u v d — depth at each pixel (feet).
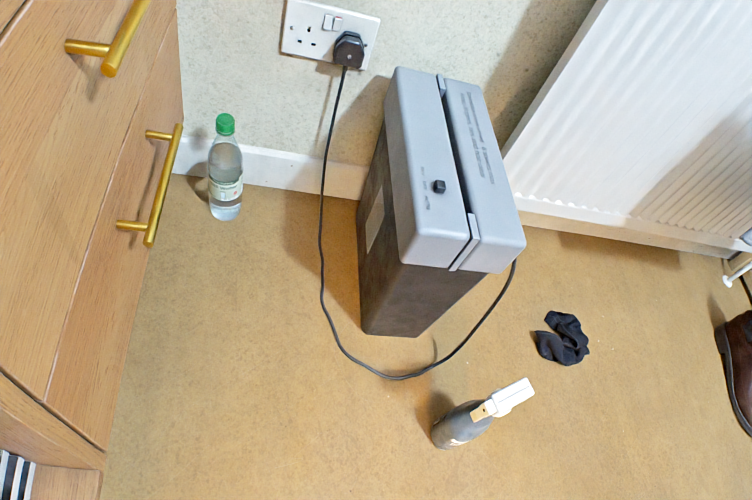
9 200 0.754
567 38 2.202
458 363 2.638
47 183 0.907
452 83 2.224
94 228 1.237
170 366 2.148
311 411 2.239
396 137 2.021
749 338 3.124
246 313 2.417
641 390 2.934
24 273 0.837
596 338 3.066
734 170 2.562
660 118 2.194
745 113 2.192
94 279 1.265
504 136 2.751
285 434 2.142
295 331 2.445
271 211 2.831
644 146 2.371
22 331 0.841
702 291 3.757
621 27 1.786
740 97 2.074
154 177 1.890
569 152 2.406
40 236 0.897
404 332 2.533
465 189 1.859
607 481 2.488
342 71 2.306
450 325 2.766
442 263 1.821
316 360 2.391
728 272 4.069
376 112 2.540
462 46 2.225
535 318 2.999
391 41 2.182
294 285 2.595
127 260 1.600
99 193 1.243
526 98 2.515
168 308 2.301
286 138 2.658
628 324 3.237
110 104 1.247
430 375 2.542
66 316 1.083
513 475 2.357
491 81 2.409
